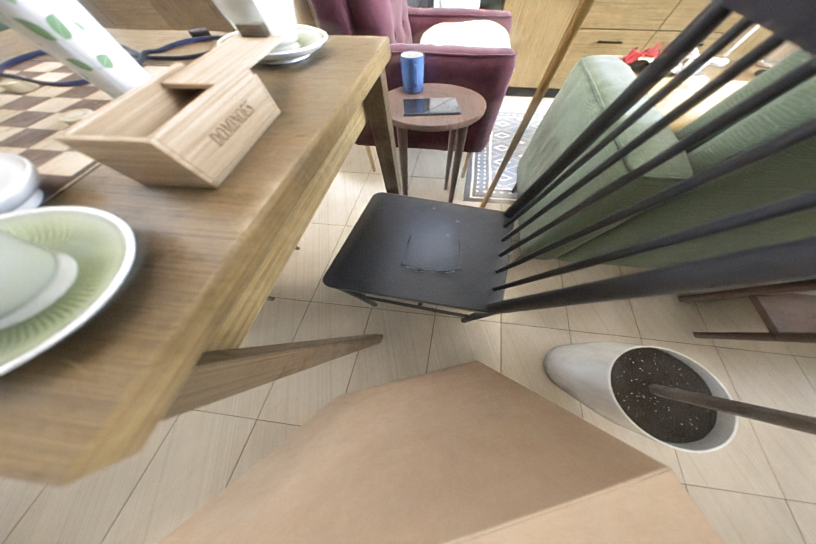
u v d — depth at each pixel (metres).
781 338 0.596
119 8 1.261
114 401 0.093
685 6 1.136
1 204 0.127
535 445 0.234
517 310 0.307
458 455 0.248
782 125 0.280
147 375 0.100
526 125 0.451
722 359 0.749
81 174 0.166
